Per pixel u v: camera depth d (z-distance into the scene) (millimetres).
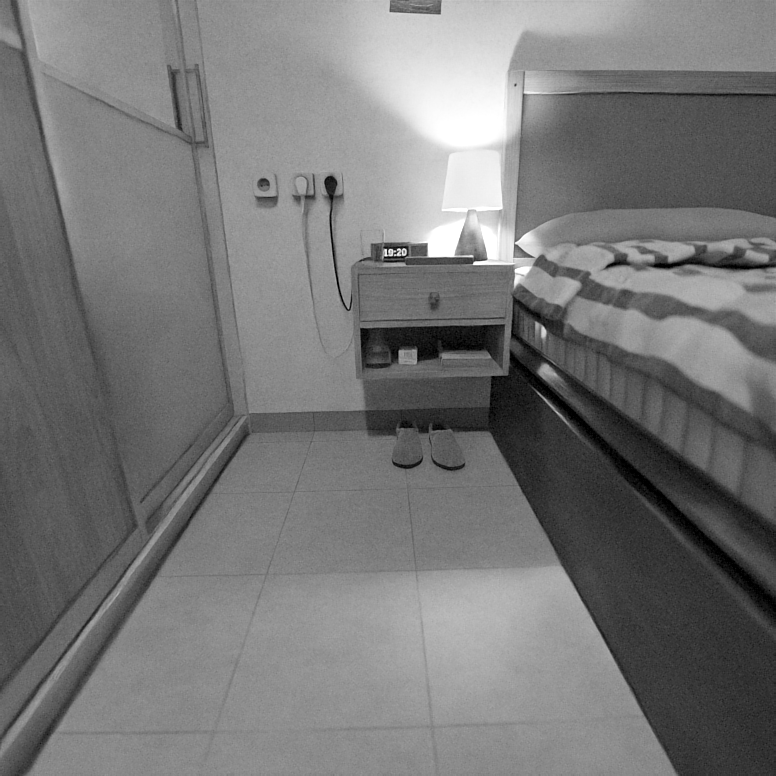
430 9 1242
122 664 755
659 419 631
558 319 883
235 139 1344
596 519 793
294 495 1254
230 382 1576
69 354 728
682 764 559
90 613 746
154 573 966
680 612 563
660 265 896
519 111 1303
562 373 1015
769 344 408
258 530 1106
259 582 937
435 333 1542
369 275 1194
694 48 1282
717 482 526
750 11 1252
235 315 1511
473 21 1254
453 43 1272
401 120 1336
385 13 1245
